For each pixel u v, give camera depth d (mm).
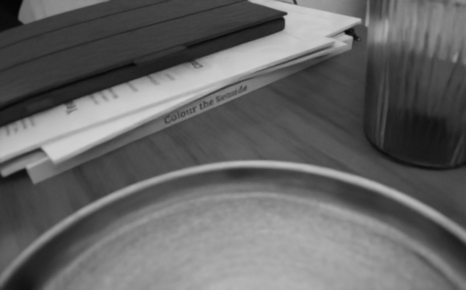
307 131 246
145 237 171
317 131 245
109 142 236
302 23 360
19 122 231
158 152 236
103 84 256
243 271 153
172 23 320
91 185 213
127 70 262
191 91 254
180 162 226
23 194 210
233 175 189
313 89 293
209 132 251
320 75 312
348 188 176
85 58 266
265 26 322
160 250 164
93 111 236
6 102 220
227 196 190
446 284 142
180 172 183
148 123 248
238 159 225
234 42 308
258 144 237
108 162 230
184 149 237
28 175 224
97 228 171
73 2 1243
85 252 166
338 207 180
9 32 340
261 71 287
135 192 176
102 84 255
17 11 659
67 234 160
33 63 266
